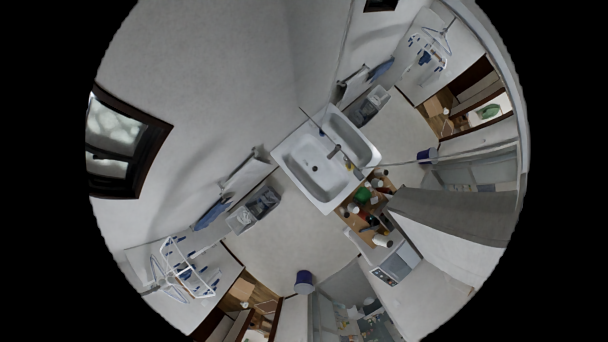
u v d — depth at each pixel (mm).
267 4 177
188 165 407
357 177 1026
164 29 65
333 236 1663
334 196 1024
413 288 449
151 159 213
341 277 1472
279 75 454
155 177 262
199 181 556
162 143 232
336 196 1006
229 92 345
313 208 1763
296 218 1733
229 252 1533
